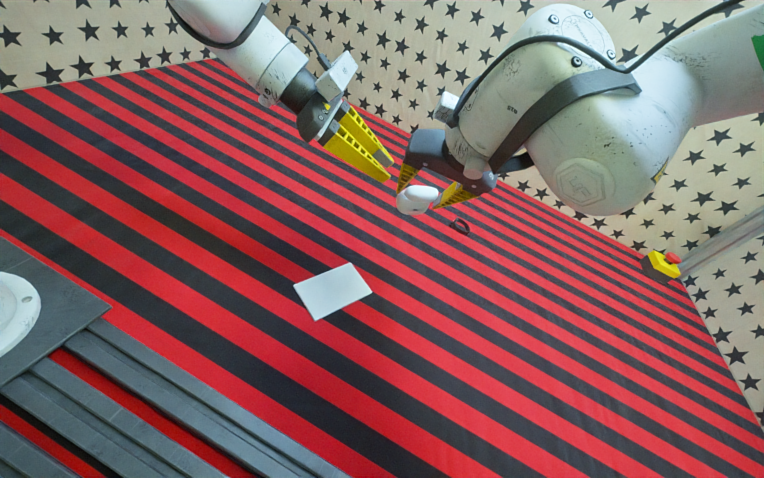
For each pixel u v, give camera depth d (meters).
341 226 0.663
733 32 0.199
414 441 0.418
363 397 0.436
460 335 0.565
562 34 0.199
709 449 0.566
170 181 0.597
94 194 0.524
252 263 0.529
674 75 0.216
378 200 0.771
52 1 0.616
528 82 0.211
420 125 1.079
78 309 0.359
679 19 0.708
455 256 0.716
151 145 0.649
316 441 0.383
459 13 0.858
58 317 0.347
